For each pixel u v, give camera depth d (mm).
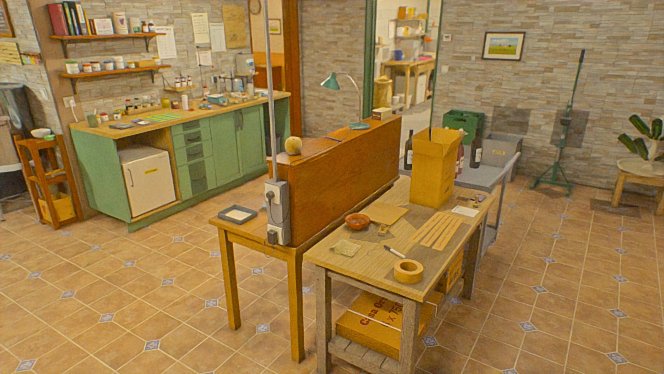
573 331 2586
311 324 2636
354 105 5976
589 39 4277
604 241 3581
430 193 2427
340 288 2975
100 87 3848
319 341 2199
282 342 2495
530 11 4463
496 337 2533
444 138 2548
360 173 2431
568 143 4671
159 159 3792
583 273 3149
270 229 1980
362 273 1844
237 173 4623
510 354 2410
